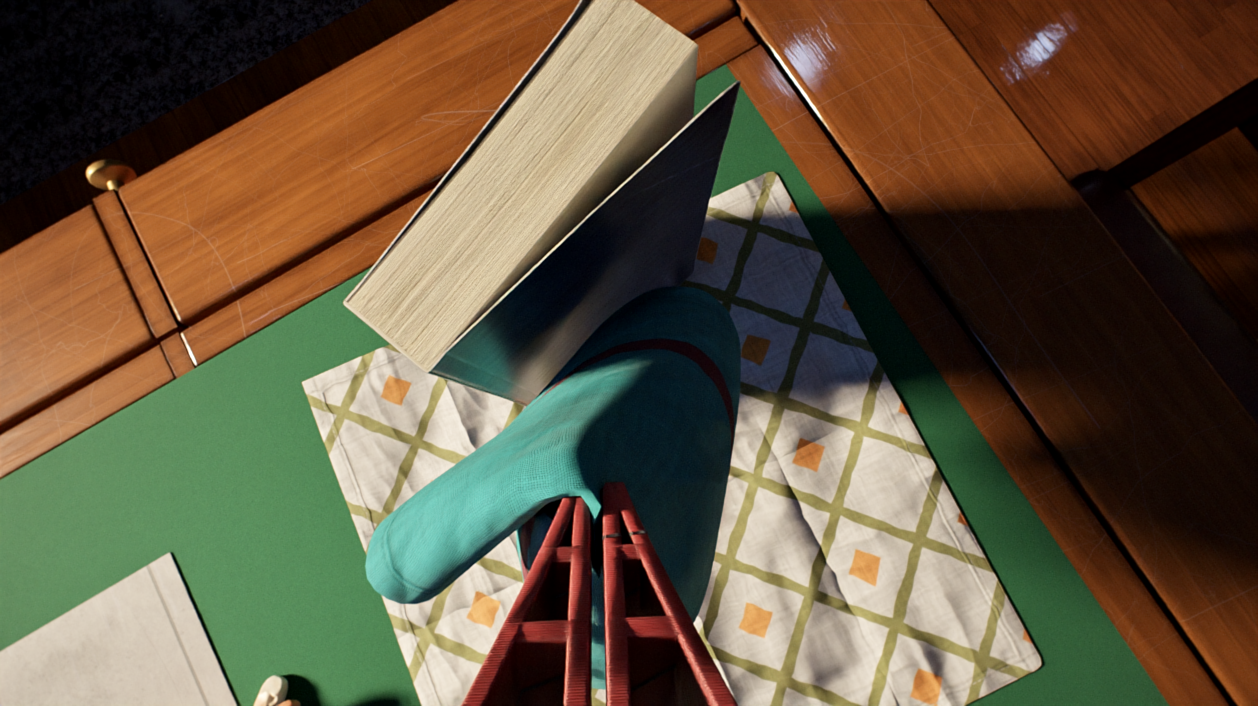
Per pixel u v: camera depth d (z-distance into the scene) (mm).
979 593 300
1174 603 297
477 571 311
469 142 350
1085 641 296
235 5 1239
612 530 98
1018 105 1142
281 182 351
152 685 309
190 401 333
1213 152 1112
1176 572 299
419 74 358
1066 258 325
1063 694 292
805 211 336
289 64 1218
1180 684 291
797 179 339
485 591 309
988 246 328
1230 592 296
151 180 354
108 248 349
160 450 329
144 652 312
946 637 298
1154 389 313
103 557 321
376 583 139
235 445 328
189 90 1212
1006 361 318
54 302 345
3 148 1209
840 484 311
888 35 350
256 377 333
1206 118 556
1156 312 319
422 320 148
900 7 352
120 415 333
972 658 296
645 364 159
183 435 330
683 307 198
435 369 148
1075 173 1117
